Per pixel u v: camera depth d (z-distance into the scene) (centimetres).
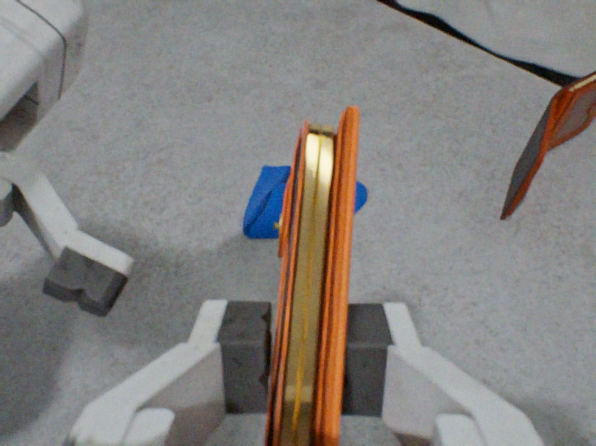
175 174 58.2
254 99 64.6
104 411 6.6
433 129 58.2
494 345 42.6
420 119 59.3
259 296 47.7
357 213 52.2
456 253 48.2
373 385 8.6
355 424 40.0
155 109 65.5
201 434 8.3
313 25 72.9
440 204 51.8
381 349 8.3
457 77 63.0
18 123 13.6
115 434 6.2
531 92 60.0
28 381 45.1
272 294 47.7
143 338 46.4
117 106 66.6
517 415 6.5
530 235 48.5
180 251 51.7
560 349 41.9
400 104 61.2
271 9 76.5
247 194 55.3
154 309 48.0
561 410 39.1
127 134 63.2
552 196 50.9
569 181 51.8
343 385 8.7
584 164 52.9
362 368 8.4
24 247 54.2
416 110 60.3
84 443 6.1
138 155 60.7
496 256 47.6
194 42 73.5
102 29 78.0
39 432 42.3
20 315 49.2
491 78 62.2
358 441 39.3
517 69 62.7
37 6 11.9
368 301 46.2
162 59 71.8
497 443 6.1
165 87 68.0
